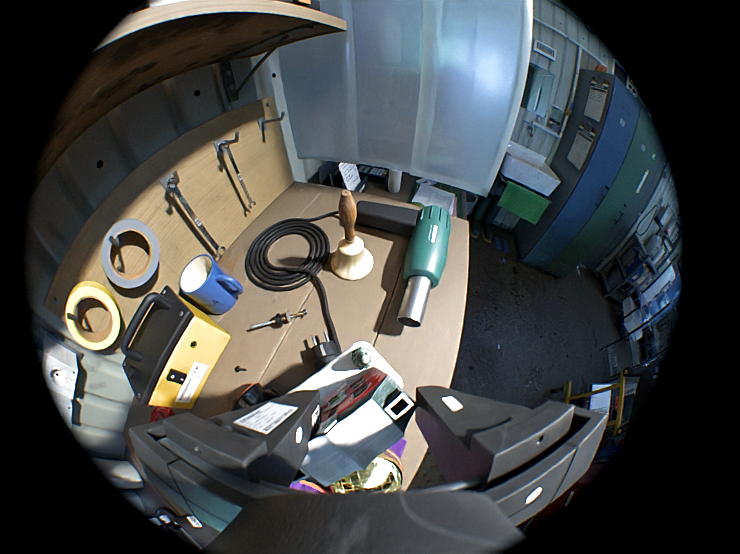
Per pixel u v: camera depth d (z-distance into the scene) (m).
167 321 0.172
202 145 0.254
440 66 0.843
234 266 0.374
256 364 0.253
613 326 0.675
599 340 0.690
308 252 0.388
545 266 1.172
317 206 0.481
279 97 0.382
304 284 0.340
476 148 1.223
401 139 0.884
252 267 0.361
